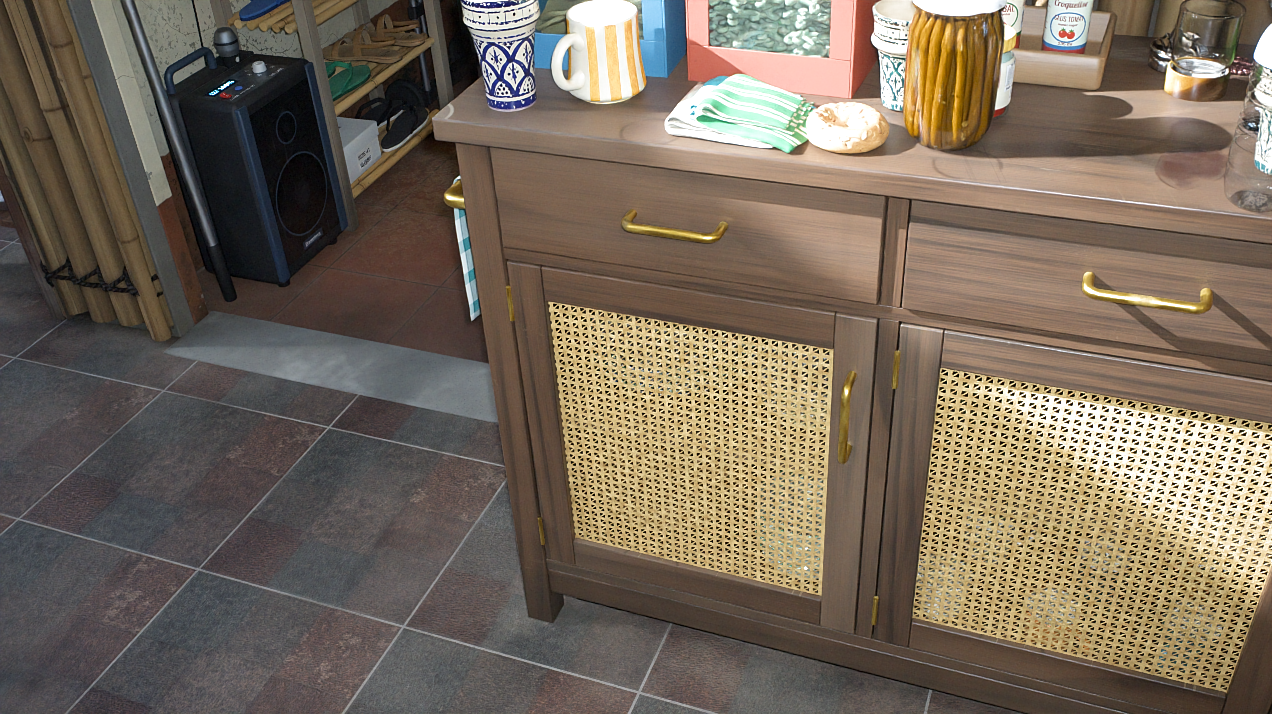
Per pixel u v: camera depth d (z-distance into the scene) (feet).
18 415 7.959
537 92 4.724
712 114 4.271
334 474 7.280
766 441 5.257
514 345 5.190
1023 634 5.343
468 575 6.524
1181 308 3.833
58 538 6.955
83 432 7.767
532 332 5.114
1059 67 4.433
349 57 10.103
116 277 8.306
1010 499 4.720
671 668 5.926
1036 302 4.147
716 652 5.991
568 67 4.619
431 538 6.776
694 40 4.626
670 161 4.301
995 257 4.108
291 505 7.072
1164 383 4.157
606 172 4.501
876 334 4.487
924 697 5.698
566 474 5.560
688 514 5.434
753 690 5.788
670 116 4.315
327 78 9.069
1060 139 4.131
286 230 8.890
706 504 5.356
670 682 5.856
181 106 8.319
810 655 5.625
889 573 5.136
